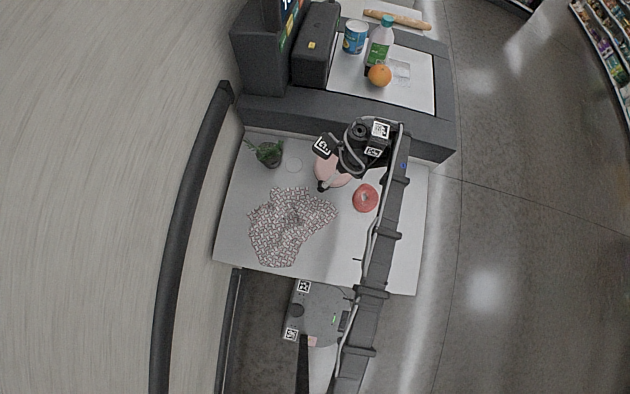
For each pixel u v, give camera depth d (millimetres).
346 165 568
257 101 749
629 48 1656
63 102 197
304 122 783
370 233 425
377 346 1404
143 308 457
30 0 90
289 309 1262
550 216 1642
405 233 849
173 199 543
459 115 1757
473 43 1974
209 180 730
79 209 266
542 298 1502
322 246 827
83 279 282
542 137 1798
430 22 1987
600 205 1718
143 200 427
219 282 973
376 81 736
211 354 946
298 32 711
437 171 1646
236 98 782
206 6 429
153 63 348
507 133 1764
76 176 251
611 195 1763
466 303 1477
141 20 274
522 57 2022
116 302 365
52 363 196
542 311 1481
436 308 1464
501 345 1422
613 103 2144
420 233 851
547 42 2190
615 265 1598
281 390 1320
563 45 2251
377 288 412
